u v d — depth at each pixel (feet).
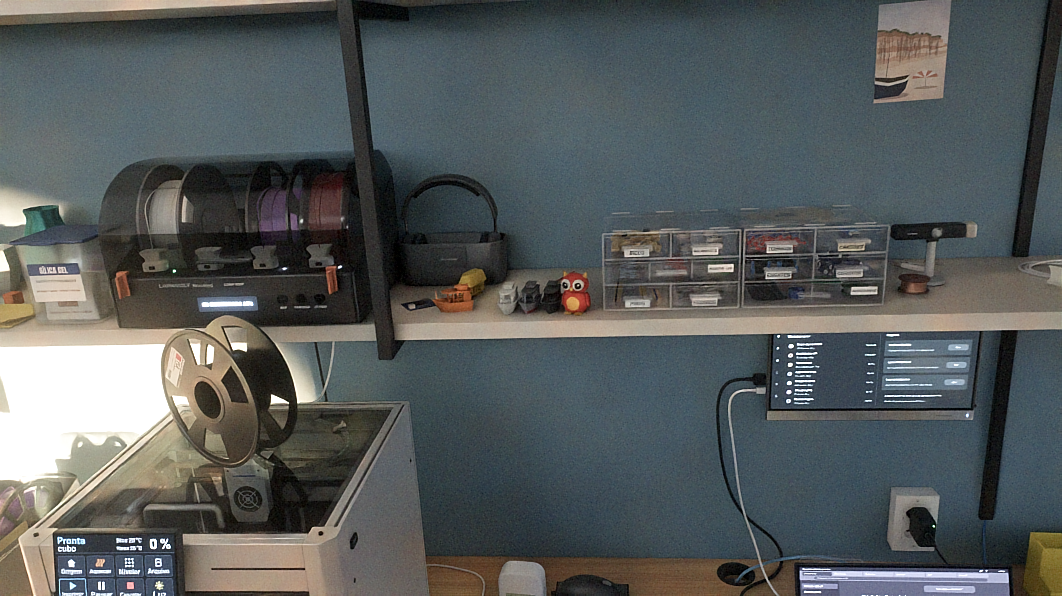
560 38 4.418
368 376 5.140
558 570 5.285
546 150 4.610
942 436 4.940
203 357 3.920
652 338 4.903
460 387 5.110
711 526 5.264
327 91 4.612
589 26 4.387
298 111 4.661
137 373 5.270
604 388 5.030
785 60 4.358
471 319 3.996
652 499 5.240
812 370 4.815
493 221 4.763
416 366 5.091
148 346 5.203
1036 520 5.056
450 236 4.713
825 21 4.284
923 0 4.217
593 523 5.331
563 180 4.654
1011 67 4.281
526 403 5.106
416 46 4.495
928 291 4.034
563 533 5.373
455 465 5.285
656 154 4.565
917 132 4.416
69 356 5.272
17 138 4.852
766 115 4.452
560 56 4.447
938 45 4.271
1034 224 4.514
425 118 4.612
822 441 5.016
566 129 4.564
